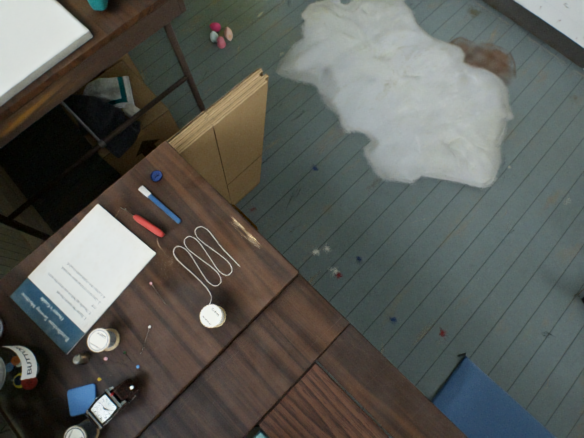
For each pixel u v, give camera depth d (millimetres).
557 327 1243
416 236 1347
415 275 1303
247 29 1653
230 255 559
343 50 1577
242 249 561
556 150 1455
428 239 1344
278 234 1353
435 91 1505
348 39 1587
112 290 539
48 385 502
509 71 1576
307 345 535
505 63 1589
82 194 1408
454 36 1636
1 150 1471
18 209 935
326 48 1584
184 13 1687
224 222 575
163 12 779
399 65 1551
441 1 1703
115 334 520
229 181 1067
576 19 1416
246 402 511
